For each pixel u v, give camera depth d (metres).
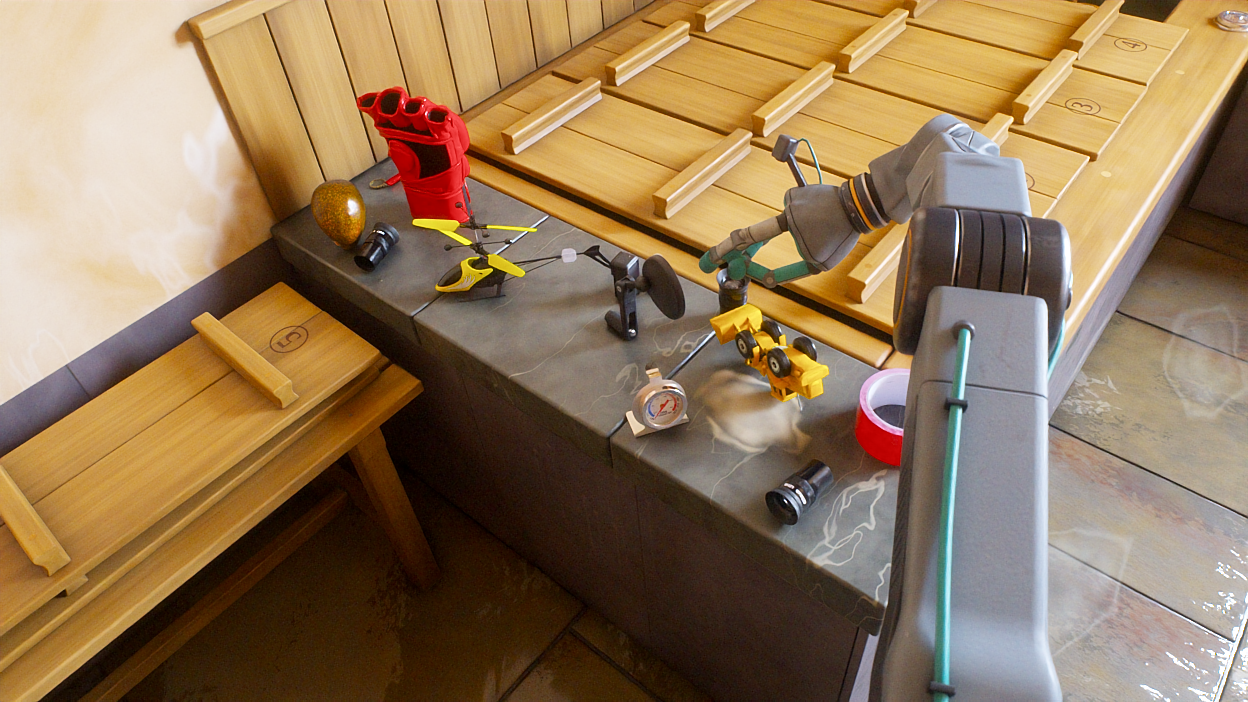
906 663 0.407
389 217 1.254
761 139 1.304
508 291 1.116
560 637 1.333
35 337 1.065
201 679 1.321
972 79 1.392
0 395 1.061
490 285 1.104
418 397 1.301
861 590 0.785
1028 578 0.426
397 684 1.294
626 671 1.285
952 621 0.420
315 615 1.386
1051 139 1.254
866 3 1.619
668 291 0.908
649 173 1.260
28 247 1.013
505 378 1.016
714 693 1.222
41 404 1.107
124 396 1.088
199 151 1.129
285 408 1.051
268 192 1.224
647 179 1.250
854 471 0.878
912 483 0.468
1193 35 1.480
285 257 1.286
